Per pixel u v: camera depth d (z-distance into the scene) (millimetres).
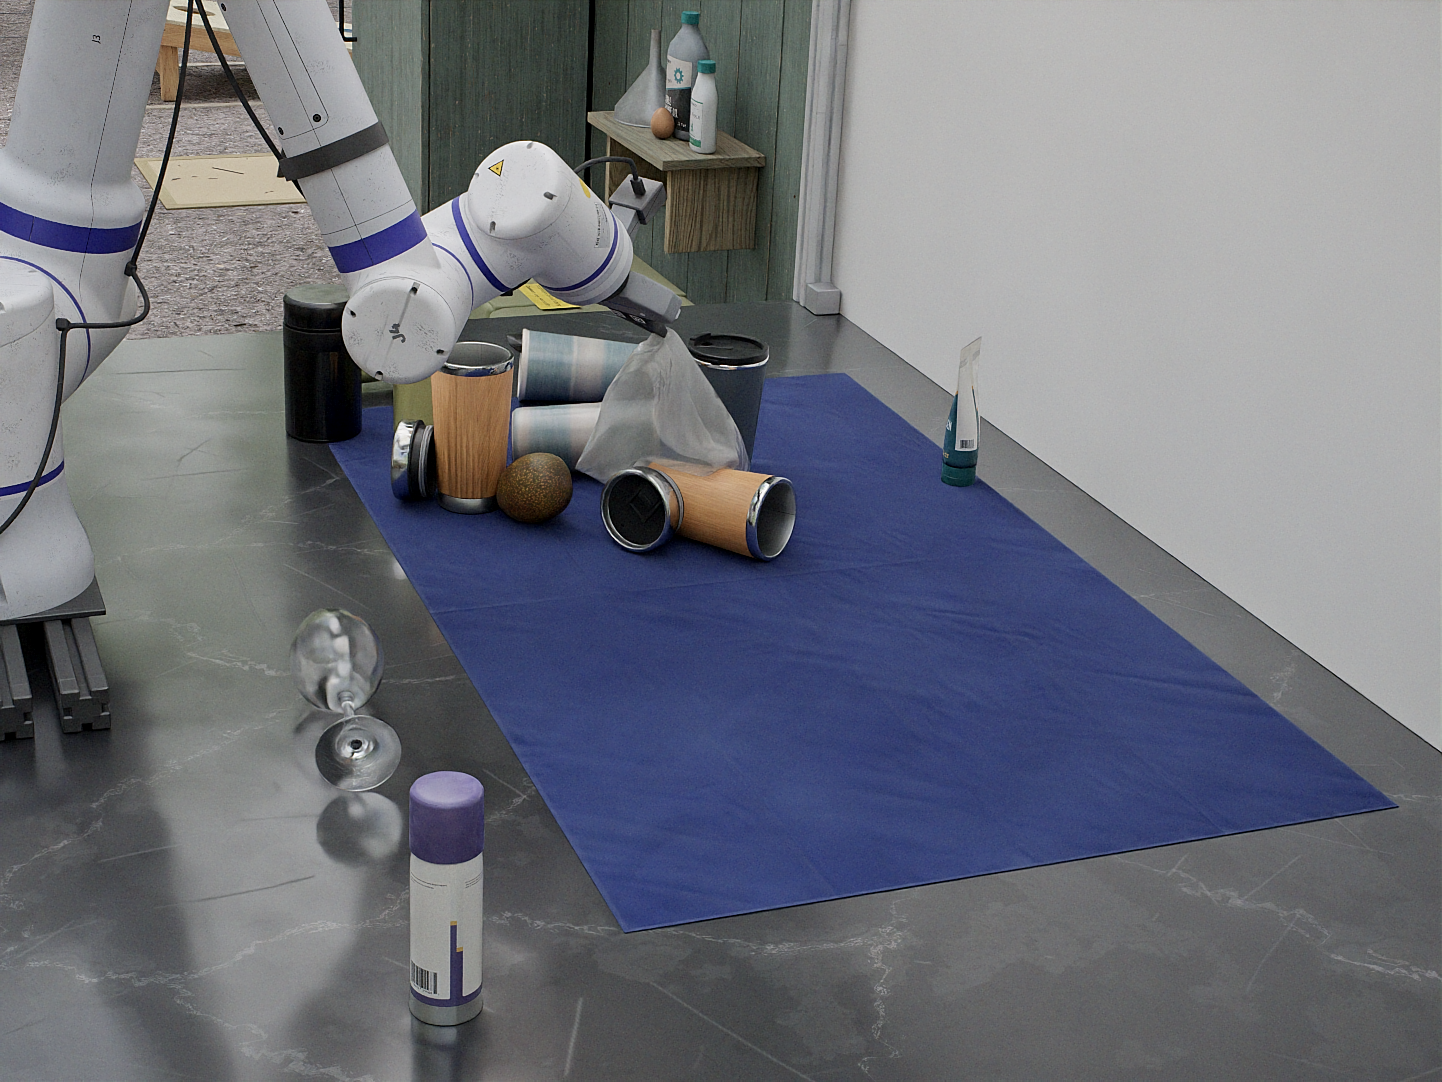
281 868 1749
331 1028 1560
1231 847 1855
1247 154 2224
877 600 2274
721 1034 1578
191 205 6581
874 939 1700
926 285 2916
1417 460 2023
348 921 1685
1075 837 1855
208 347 2900
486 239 2095
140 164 6998
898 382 2914
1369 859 1848
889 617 2238
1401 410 2038
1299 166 2146
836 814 1870
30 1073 1495
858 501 2520
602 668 2099
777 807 1876
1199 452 2355
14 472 2002
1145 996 1648
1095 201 2503
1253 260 2231
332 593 2223
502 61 4774
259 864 1752
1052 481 2612
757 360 2487
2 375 1964
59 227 2092
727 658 2133
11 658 1966
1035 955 1691
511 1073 1524
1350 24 2053
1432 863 1847
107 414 2655
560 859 1783
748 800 1884
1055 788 1931
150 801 1832
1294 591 2220
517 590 2251
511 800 1865
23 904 1682
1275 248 2195
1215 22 2253
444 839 1512
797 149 3940
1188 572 2384
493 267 2108
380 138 1968
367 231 1971
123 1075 1499
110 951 1632
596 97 4859
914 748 1985
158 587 2215
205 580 2236
